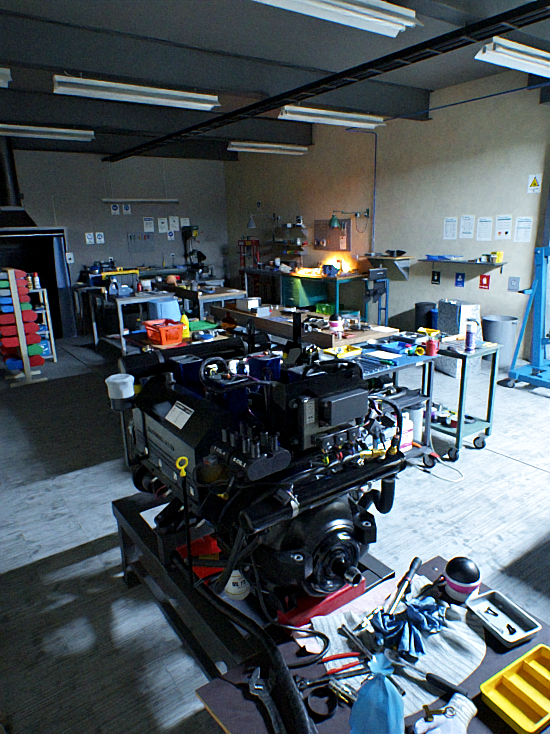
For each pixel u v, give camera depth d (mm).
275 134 8453
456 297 7099
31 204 9327
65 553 2858
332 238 8906
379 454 1661
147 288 7049
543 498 3280
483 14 3547
